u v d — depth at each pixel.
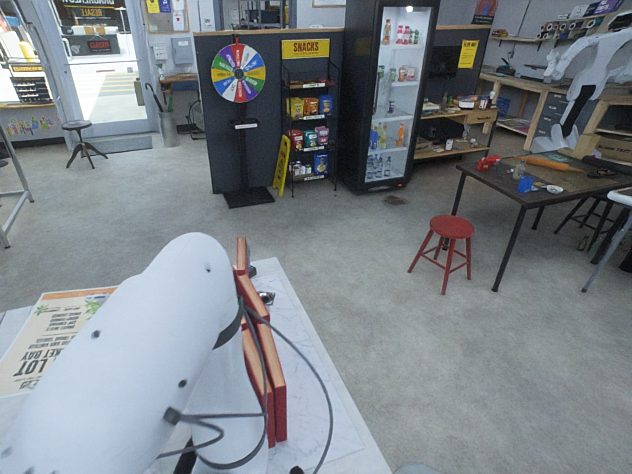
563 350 2.255
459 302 2.618
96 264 3.006
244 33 3.393
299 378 1.048
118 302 0.361
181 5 5.151
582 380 2.088
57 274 2.897
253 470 0.632
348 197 4.002
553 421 1.886
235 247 3.203
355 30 3.443
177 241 0.470
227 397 0.545
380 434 1.827
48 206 3.848
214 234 3.382
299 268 2.950
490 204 3.851
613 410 1.965
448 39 4.079
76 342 0.324
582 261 3.014
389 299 2.646
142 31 5.164
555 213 3.687
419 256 2.804
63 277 2.866
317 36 3.623
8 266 2.984
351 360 2.204
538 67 4.994
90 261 3.041
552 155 2.973
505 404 1.954
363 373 2.127
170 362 0.332
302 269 2.939
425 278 2.843
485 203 3.870
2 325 1.224
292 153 4.150
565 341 2.313
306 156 4.225
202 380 0.513
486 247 3.191
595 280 2.813
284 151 3.878
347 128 3.925
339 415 0.955
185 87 5.365
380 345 2.298
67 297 1.337
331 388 1.021
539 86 4.824
